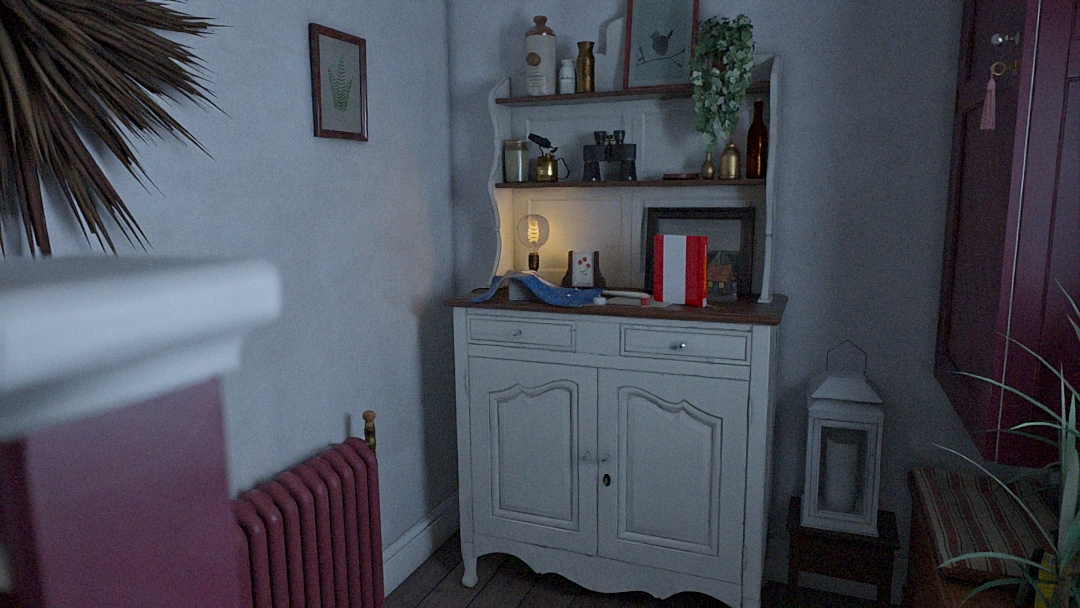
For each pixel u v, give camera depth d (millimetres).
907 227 2096
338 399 2077
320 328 1986
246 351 1732
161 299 218
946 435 2142
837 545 2069
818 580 2337
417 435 2504
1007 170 1386
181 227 1539
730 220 2236
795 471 2331
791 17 2128
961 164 1900
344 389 2101
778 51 2156
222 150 1634
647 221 2322
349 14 2039
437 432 2636
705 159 2256
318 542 1758
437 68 2510
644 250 2377
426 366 2538
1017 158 1353
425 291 2507
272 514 1595
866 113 2092
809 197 2186
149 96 1451
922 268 2098
